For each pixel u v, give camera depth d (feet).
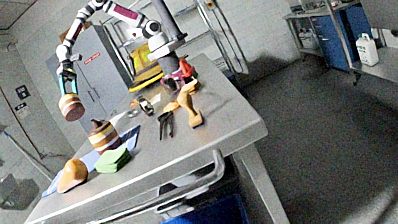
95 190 1.562
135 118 2.998
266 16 10.744
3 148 7.154
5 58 8.946
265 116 7.907
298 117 6.783
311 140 5.532
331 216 3.384
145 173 1.452
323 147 5.061
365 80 6.441
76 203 1.506
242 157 1.566
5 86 8.476
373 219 2.809
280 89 9.268
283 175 4.992
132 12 3.417
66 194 1.762
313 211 3.704
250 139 1.412
